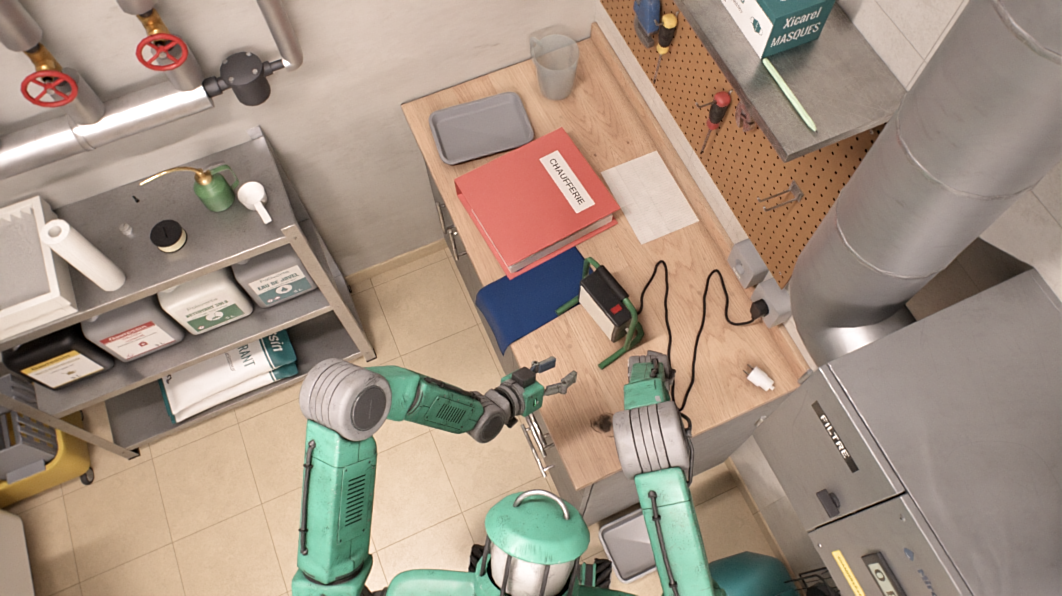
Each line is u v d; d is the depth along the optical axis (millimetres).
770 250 1695
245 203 1955
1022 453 940
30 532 2555
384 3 1840
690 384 1821
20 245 1825
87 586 2487
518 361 1851
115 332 2079
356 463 1116
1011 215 1046
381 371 1168
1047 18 606
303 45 1846
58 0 1496
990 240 1100
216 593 2478
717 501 2594
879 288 1008
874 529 1016
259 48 1798
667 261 1959
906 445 945
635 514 2536
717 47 1173
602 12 2136
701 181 1951
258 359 2518
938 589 918
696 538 1095
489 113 2143
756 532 2553
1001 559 891
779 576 2067
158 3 1591
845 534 1108
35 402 2494
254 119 1985
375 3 1829
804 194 1475
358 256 2778
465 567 2509
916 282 986
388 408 1131
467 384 2761
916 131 791
